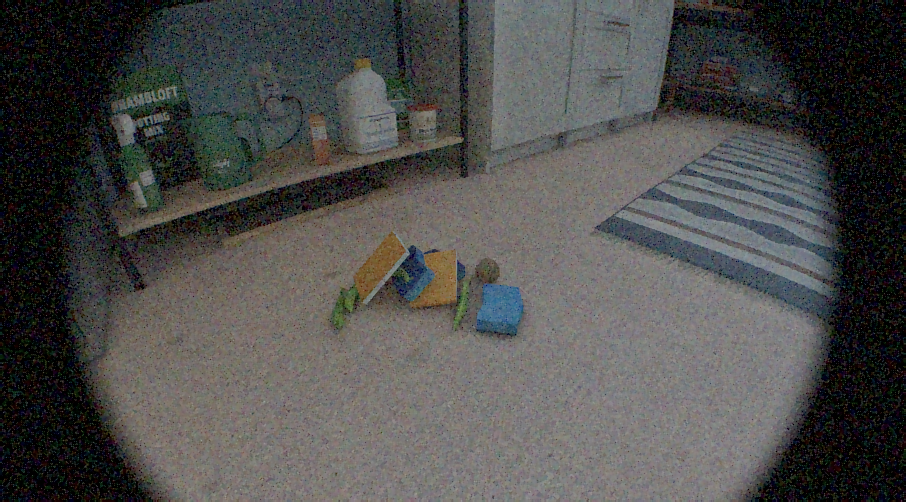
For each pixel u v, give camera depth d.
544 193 1.060
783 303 0.570
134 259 0.768
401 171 1.283
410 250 0.642
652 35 1.712
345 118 0.941
